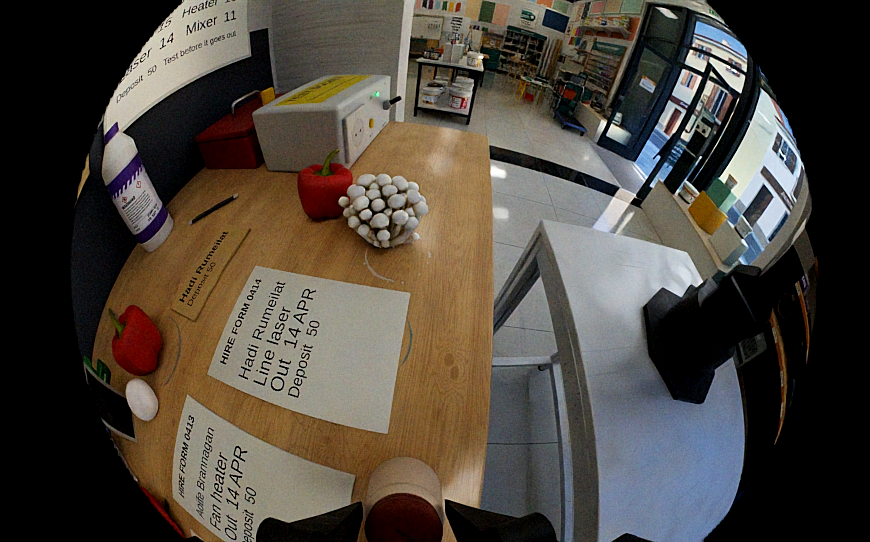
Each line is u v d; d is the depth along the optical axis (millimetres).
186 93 248
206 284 229
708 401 216
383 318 252
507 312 587
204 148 337
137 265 214
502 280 1449
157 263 229
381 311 257
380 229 262
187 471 99
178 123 266
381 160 440
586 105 3972
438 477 169
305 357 213
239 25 263
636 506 138
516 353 1184
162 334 177
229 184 357
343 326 240
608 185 2586
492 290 297
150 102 154
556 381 975
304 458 158
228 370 183
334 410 189
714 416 197
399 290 279
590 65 4498
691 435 185
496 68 7278
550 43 6223
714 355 190
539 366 1133
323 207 297
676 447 178
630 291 330
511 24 6086
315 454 163
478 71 2311
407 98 3401
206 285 228
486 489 776
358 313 251
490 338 258
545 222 392
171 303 204
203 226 289
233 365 188
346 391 202
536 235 412
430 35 6739
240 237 281
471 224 361
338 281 270
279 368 200
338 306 252
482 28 6326
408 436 189
